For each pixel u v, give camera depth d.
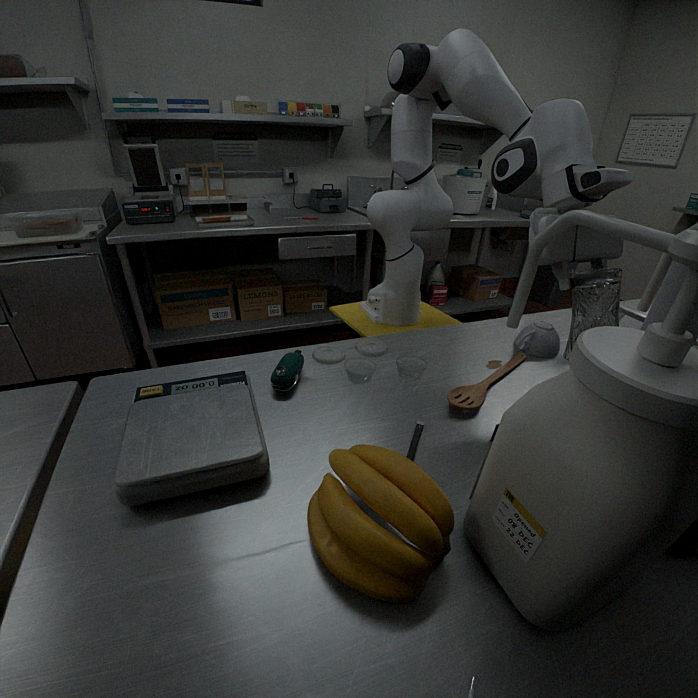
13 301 1.651
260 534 0.399
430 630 0.319
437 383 0.676
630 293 3.266
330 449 0.520
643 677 0.279
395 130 0.887
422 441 0.540
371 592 0.328
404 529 0.334
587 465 0.241
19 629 0.296
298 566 0.369
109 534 0.387
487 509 0.347
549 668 0.290
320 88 2.297
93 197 1.959
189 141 2.201
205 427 0.478
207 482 0.432
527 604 0.309
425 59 0.719
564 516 0.258
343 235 2.109
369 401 0.621
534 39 2.574
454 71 0.673
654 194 2.907
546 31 2.569
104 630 0.304
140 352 2.465
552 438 0.267
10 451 0.483
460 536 0.404
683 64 2.482
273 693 0.273
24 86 1.611
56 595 0.326
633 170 3.029
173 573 0.355
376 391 0.648
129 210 1.893
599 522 0.232
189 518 0.412
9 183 1.962
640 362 0.237
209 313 2.272
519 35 2.523
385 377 0.688
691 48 2.405
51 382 2.115
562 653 0.300
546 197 0.574
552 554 0.274
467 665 0.294
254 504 0.434
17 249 1.591
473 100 0.677
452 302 2.935
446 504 0.355
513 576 0.323
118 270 2.022
